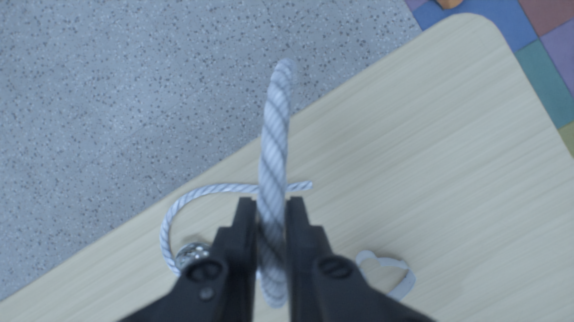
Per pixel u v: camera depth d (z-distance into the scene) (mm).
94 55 1097
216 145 1097
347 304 59
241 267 77
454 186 353
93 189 1153
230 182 374
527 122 340
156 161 1121
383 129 353
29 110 1139
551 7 955
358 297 61
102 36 1087
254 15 1038
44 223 1184
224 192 376
